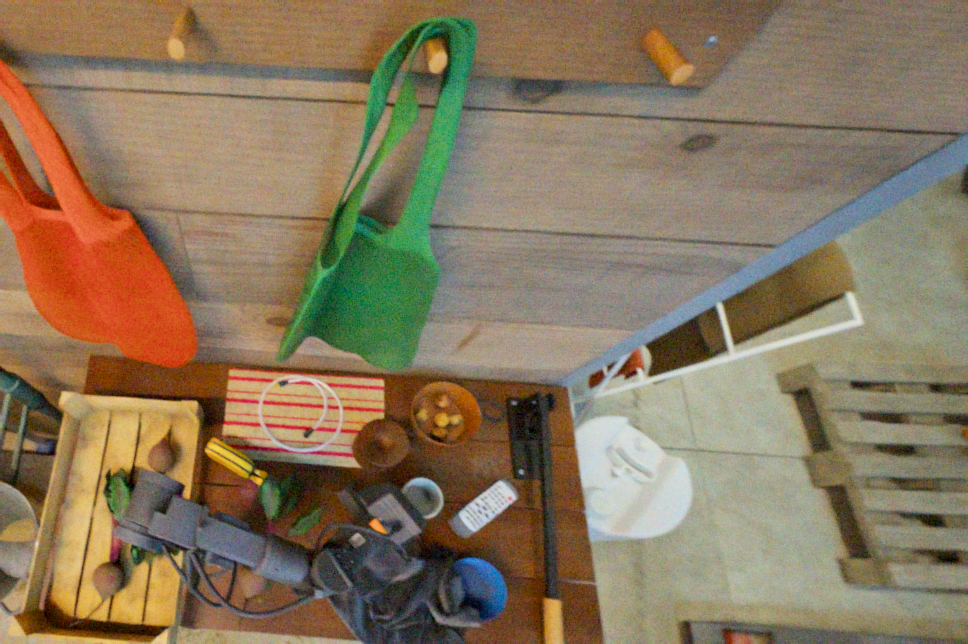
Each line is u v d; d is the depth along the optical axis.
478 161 0.484
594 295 0.689
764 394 1.907
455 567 0.883
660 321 0.741
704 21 0.334
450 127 0.389
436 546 0.882
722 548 1.716
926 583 1.540
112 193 0.567
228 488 0.933
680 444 1.841
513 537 0.902
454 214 0.558
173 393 0.998
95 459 0.942
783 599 1.660
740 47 0.349
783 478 1.797
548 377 0.981
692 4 0.325
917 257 2.114
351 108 0.439
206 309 0.815
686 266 0.613
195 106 0.449
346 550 0.560
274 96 0.432
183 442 0.953
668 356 1.336
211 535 0.510
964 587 1.536
